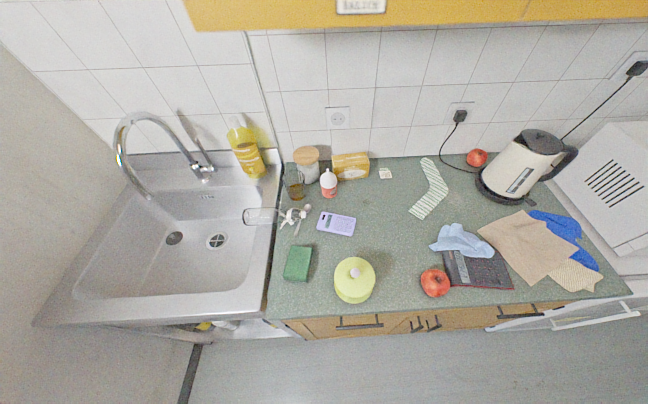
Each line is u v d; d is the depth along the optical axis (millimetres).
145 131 790
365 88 714
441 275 594
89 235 750
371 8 324
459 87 729
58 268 663
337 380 1210
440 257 685
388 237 728
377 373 1227
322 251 701
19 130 596
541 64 686
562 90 758
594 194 775
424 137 882
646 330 1335
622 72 711
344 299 594
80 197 730
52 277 648
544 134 653
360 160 835
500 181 763
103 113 729
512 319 1029
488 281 622
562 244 679
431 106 777
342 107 753
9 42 567
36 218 620
